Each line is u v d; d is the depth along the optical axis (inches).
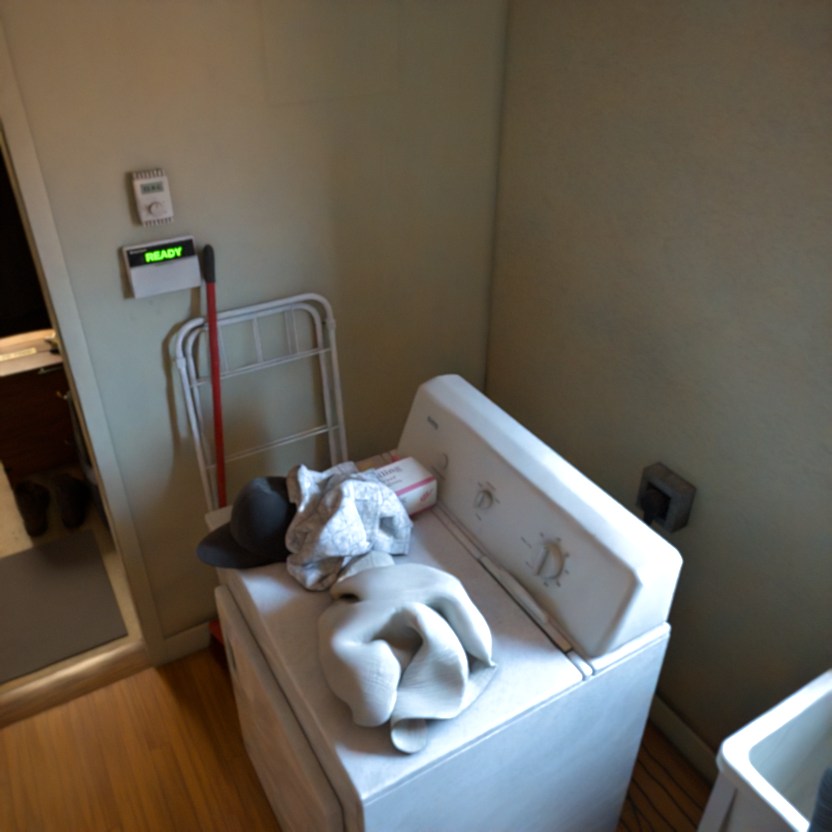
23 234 93.32
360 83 71.09
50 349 115.42
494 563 56.02
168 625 90.57
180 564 87.13
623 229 69.89
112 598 101.03
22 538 110.82
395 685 43.36
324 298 78.70
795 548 63.08
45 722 85.81
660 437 73.26
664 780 80.51
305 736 50.03
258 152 69.23
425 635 44.51
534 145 77.32
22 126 58.43
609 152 68.75
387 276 82.97
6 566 105.82
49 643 94.79
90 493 114.92
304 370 83.22
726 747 46.71
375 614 44.84
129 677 90.90
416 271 84.65
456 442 60.48
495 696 46.44
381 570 48.70
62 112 59.77
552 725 48.85
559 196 76.19
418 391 64.95
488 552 56.86
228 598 59.69
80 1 56.95
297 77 67.84
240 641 56.34
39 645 94.52
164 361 74.22
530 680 47.42
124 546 81.47
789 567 64.16
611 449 80.14
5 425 114.34
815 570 61.95
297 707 49.64
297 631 50.53
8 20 55.26
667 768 81.64
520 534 54.36
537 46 72.97
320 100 69.90
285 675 50.16
